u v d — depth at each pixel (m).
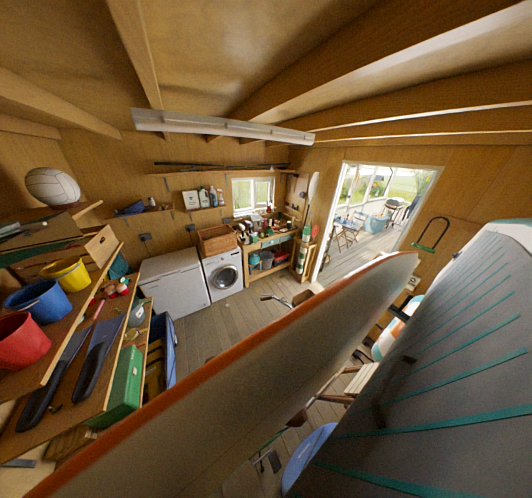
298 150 2.242
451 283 0.549
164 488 0.218
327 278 2.845
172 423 0.198
